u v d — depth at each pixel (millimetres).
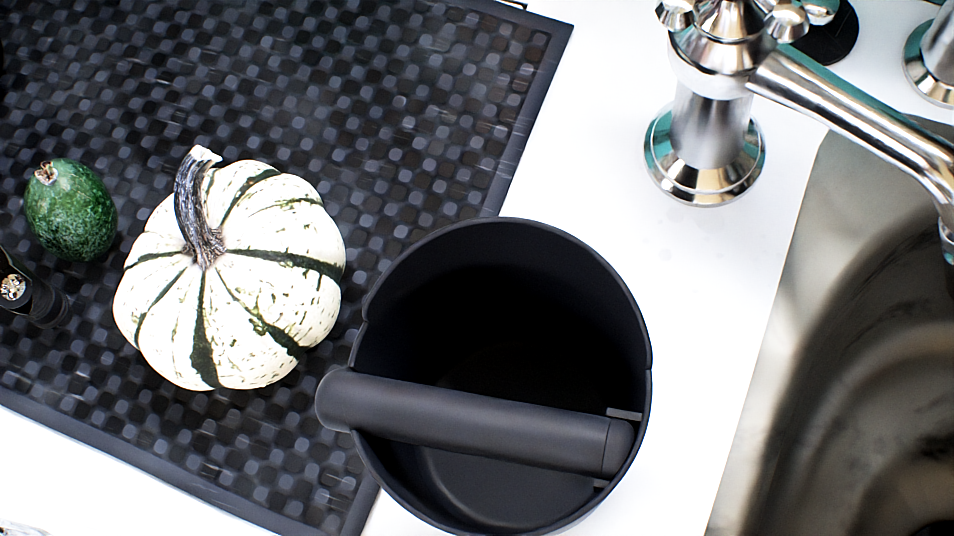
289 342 481
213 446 517
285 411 519
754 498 481
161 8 605
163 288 473
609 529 486
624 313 412
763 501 483
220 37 594
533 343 513
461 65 569
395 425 406
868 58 546
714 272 519
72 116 589
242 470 512
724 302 514
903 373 635
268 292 469
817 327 503
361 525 497
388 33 580
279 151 565
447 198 545
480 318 493
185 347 468
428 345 486
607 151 547
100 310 548
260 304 469
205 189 487
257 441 516
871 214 518
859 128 399
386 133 561
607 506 489
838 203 522
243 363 474
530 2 581
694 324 512
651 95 554
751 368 502
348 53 580
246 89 580
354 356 418
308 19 590
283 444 514
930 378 633
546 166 548
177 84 587
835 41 542
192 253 478
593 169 544
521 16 574
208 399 525
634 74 559
